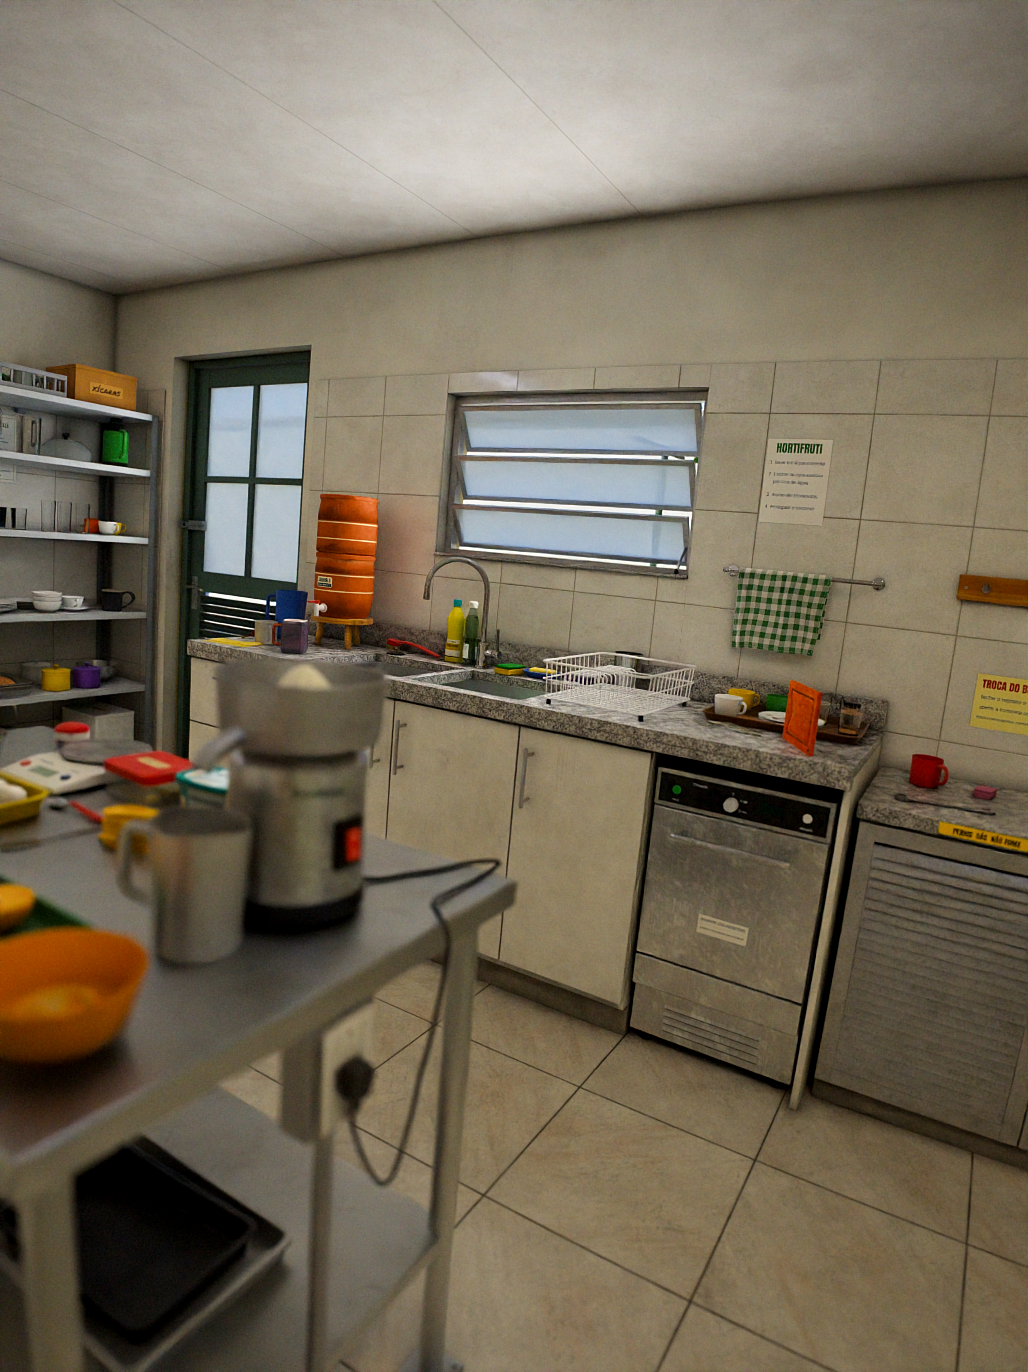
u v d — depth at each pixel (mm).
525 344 2836
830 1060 2010
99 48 1823
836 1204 1687
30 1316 617
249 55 1833
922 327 2206
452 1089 1148
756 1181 1744
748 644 2470
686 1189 1707
